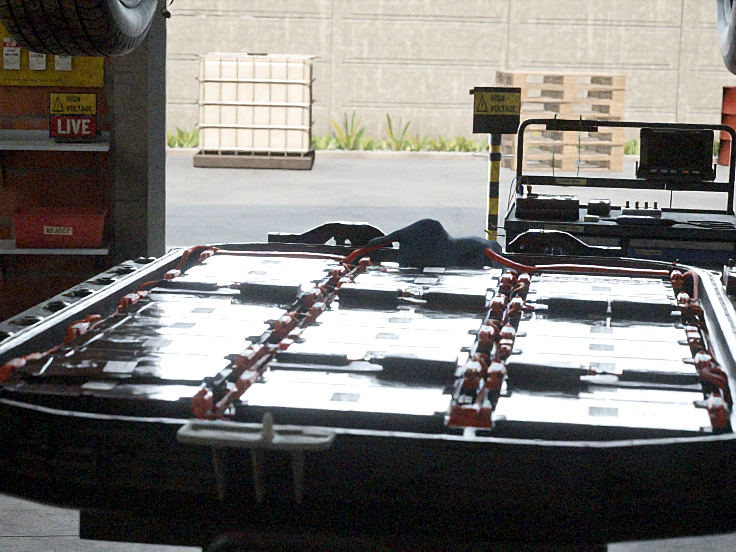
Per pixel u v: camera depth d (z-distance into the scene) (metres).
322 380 2.834
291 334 3.245
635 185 5.862
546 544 2.629
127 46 3.891
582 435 2.578
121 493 2.506
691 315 3.596
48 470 2.539
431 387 2.801
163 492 2.496
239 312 3.468
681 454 2.438
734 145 5.783
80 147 7.535
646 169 5.755
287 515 2.472
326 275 4.062
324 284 3.851
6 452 2.576
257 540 2.326
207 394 2.690
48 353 3.003
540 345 3.192
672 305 3.556
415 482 2.453
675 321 3.490
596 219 5.472
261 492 2.472
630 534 2.433
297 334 3.243
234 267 4.093
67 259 7.912
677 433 2.556
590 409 2.667
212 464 2.495
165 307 3.507
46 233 7.574
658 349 3.181
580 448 2.418
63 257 7.908
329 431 2.440
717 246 5.357
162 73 7.512
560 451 2.407
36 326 3.233
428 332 3.297
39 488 2.546
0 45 7.700
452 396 2.773
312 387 2.778
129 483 2.514
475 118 7.494
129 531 2.729
